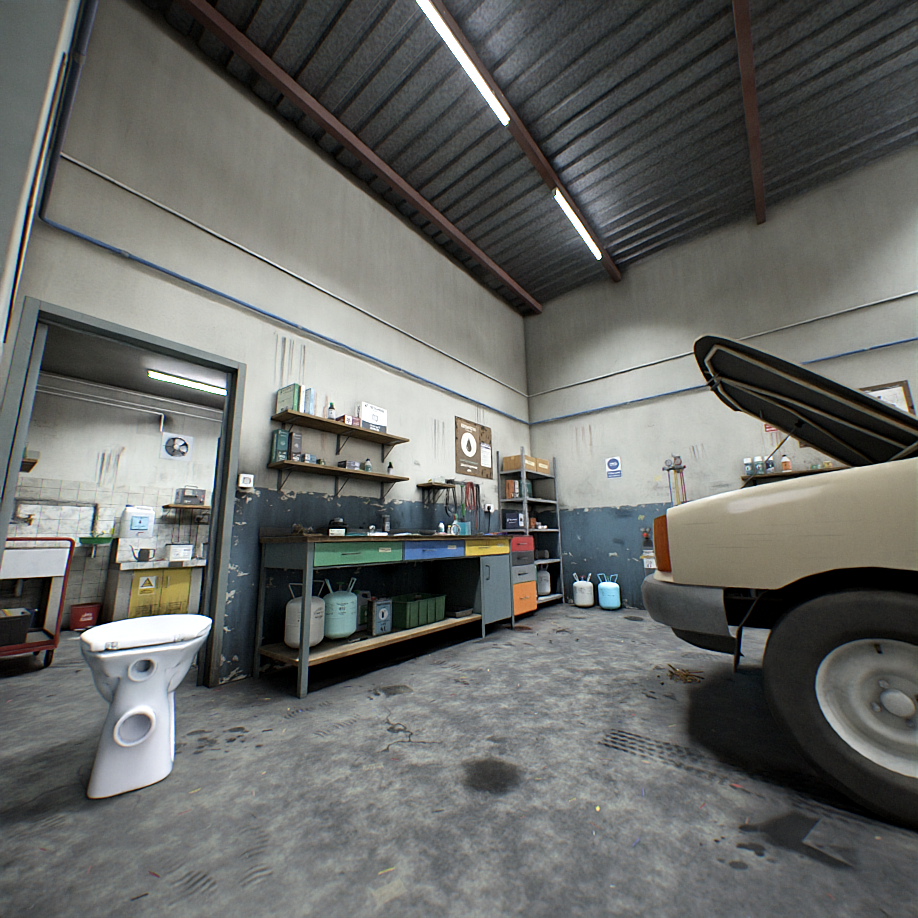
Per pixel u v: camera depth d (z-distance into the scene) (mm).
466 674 2570
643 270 5242
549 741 1697
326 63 2989
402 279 4257
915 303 3599
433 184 4038
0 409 1892
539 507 5736
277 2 2640
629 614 4445
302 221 3371
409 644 3346
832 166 3958
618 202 4338
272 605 2755
